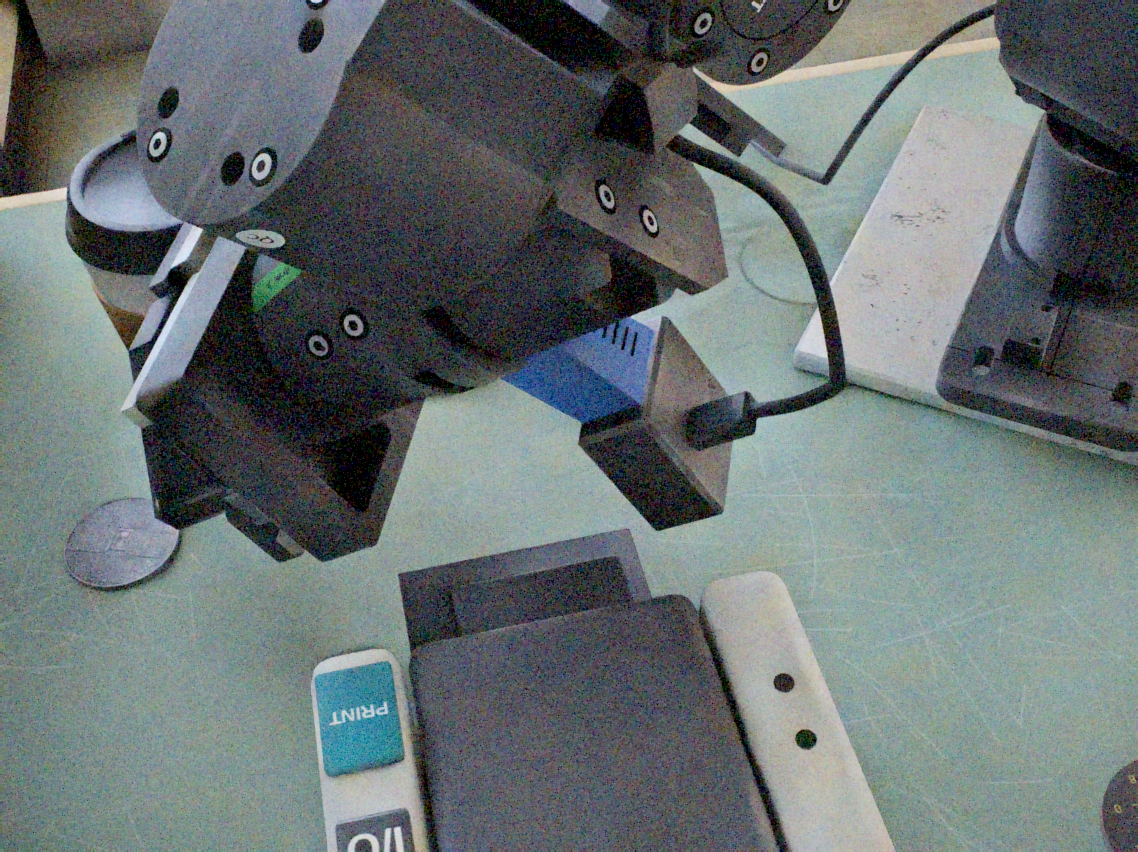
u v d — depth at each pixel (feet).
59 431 1.675
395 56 0.782
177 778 1.336
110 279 1.418
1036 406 1.536
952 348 1.604
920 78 2.112
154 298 1.426
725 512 1.533
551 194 0.920
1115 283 1.627
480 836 0.932
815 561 1.480
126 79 7.144
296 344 1.115
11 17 7.068
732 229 1.880
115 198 1.420
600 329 1.162
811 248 1.038
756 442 1.604
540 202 0.918
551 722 0.991
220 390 1.082
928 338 1.665
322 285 1.089
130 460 1.635
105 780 1.339
